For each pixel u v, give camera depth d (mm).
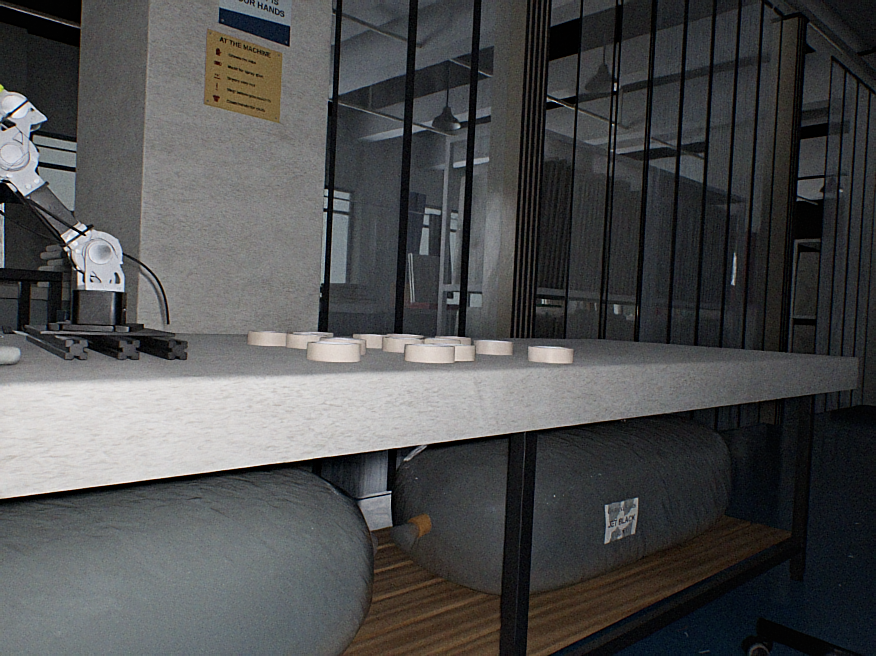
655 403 1613
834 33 6061
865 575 2599
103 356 1120
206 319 2093
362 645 1538
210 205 2084
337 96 2727
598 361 1612
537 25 3374
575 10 6020
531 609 1769
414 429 1103
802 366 2237
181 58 2003
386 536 2283
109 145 2141
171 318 2020
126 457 800
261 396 915
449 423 1156
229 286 2138
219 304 2119
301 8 2262
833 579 2541
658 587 1957
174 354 1098
